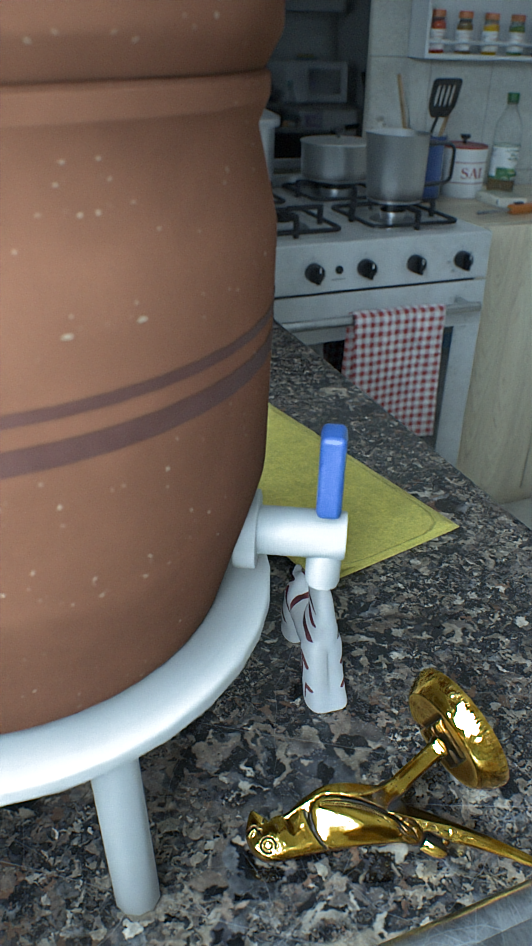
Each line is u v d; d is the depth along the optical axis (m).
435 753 0.401
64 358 0.209
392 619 0.552
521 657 0.521
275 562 0.607
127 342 0.219
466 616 0.557
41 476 0.222
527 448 2.231
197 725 0.466
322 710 0.474
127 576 0.258
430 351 1.650
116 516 0.244
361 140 1.866
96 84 0.189
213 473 0.273
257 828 0.388
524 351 2.049
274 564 0.605
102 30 0.179
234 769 0.439
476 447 2.151
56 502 0.228
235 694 0.488
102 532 0.243
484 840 0.384
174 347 0.233
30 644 0.253
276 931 0.359
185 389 0.244
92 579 0.249
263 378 0.297
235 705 0.480
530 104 2.227
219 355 0.252
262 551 0.346
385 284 1.615
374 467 0.739
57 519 0.231
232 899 0.372
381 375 1.629
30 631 0.248
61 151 0.191
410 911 0.368
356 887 0.378
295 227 1.529
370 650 0.525
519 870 0.387
